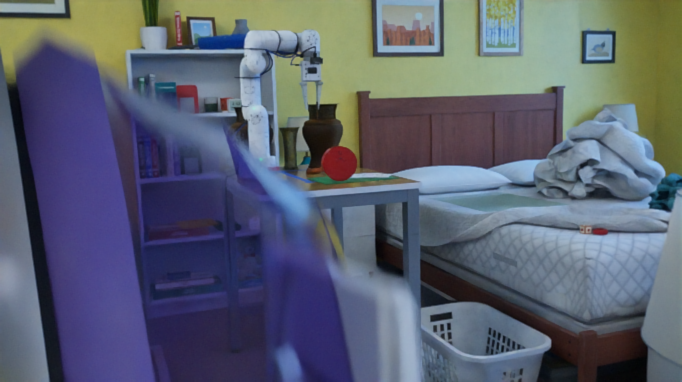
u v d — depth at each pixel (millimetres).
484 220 2842
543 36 4546
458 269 3126
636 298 2329
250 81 2552
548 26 4551
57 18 3454
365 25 4071
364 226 3768
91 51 3532
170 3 3646
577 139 3440
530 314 2519
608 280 2274
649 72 4921
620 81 4834
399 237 3752
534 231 2601
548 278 2451
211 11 3730
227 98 3671
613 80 4810
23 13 3374
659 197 3068
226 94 3789
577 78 4693
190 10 3688
